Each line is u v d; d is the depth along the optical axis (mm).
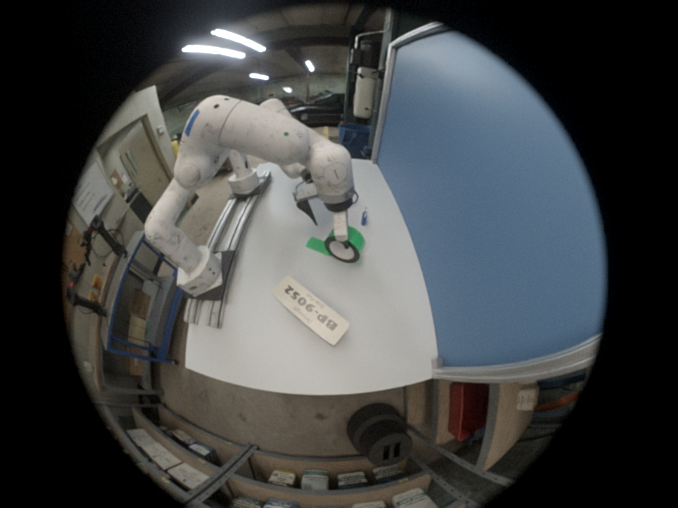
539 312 93
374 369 363
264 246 525
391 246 543
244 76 1987
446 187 322
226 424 706
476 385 440
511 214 146
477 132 146
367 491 253
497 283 198
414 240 543
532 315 108
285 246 526
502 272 185
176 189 216
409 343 394
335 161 209
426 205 437
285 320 415
